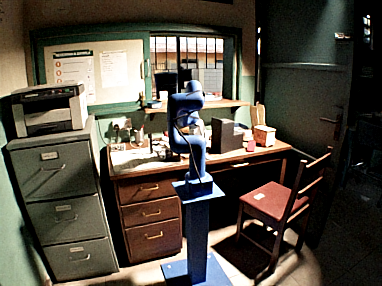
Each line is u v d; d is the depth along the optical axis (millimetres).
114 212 1993
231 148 1549
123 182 1283
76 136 1075
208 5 1713
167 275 1425
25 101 967
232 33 1816
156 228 1462
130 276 1420
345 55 1178
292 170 1832
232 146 1549
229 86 2069
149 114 1839
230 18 1813
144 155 1480
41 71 1411
